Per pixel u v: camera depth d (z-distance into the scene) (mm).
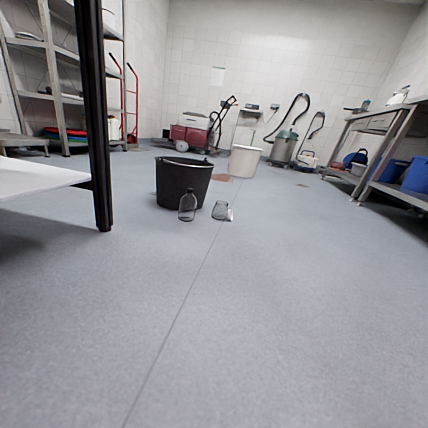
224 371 386
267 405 347
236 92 3608
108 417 304
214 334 453
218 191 1531
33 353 366
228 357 411
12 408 297
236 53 3360
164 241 776
